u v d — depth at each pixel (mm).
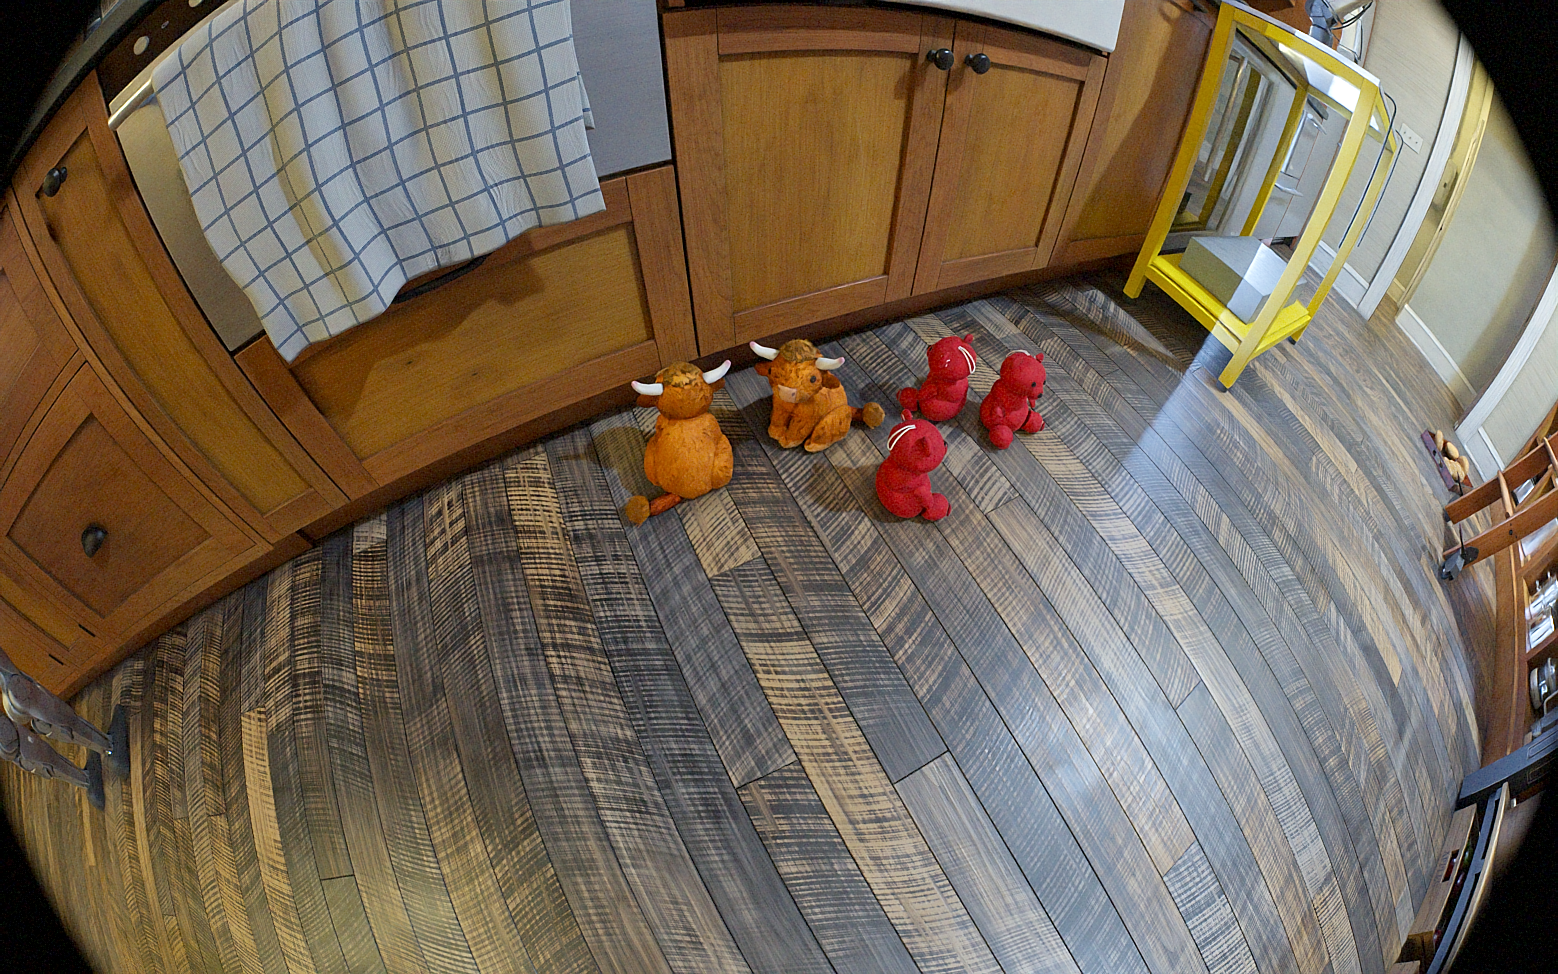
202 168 192
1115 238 1003
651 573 704
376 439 596
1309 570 656
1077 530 733
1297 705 513
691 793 536
